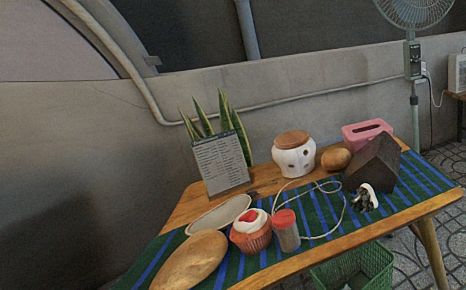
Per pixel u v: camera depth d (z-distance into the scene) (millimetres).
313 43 2131
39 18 898
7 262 1026
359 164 640
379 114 1541
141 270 511
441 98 1685
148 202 1088
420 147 1774
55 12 902
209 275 466
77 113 956
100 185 1024
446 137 1878
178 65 1719
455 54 1593
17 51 904
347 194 641
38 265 1049
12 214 993
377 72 1466
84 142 979
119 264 1120
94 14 918
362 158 661
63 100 942
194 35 1722
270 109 1228
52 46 912
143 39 1626
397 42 1500
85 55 929
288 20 1996
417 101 1310
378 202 606
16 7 889
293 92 1262
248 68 1140
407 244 1083
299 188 676
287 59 1212
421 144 1772
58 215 1020
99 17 921
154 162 1057
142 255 538
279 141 712
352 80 1401
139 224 1100
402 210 578
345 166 759
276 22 1957
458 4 2783
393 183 619
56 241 1041
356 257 963
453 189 632
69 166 988
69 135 966
